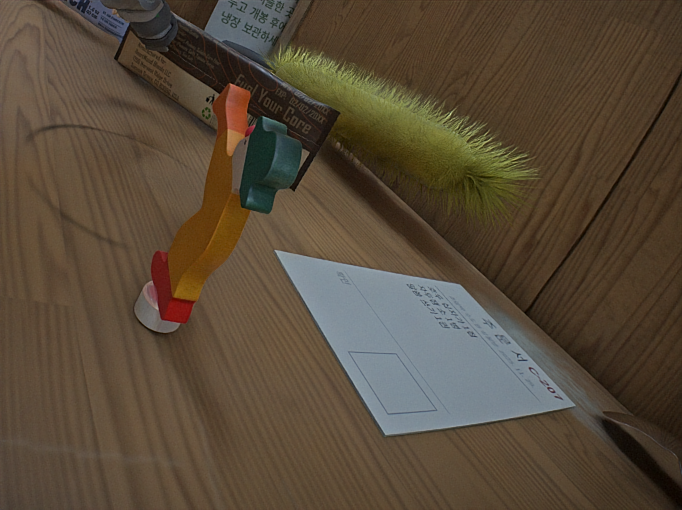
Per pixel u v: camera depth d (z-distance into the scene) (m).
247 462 0.121
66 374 0.120
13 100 0.248
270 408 0.144
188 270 0.143
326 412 0.153
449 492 0.138
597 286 0.295
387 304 0.243
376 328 0.217
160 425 0.120
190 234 0.149
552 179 0.345
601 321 0.285
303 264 0.242
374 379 0.180
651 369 0.250
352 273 0.258
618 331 0.274
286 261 0.237
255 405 0.143
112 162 0.244
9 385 0.108
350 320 0.213
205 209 0.146
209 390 0.140
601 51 0.341
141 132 0.297
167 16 0.281
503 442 0.175
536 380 0.234
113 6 0.264
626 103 0.316
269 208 0.131
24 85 0.272
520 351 0.259
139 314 0.152
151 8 0.263
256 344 0.171
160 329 0.152
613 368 0.268
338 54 0.590
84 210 0.195
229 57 0.350
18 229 0.163
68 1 0.447
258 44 0.733
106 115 0.293
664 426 0.232
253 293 0.200
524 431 0.188
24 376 0.112
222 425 0.129
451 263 0.348
